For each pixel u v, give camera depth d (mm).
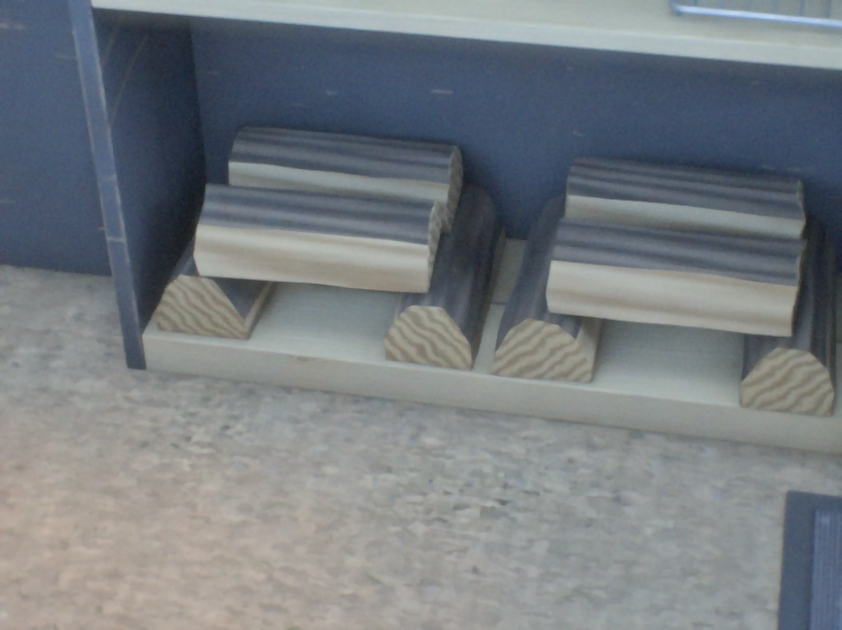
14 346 1600
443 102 1576
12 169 1628
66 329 1618
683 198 1487
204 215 1483
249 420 1510
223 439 1491
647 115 1539
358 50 1562
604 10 1291
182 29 1564
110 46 1397
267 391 1540
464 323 1478
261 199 1484
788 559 1358
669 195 1489
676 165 1563
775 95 1500
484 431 1491
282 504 1425
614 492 1427
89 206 1635
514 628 1312
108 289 1667
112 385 1552
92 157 1599
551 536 1389
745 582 1344
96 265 1677
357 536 1394
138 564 1375
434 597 1339
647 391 1466
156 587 1354
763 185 1483
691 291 1413
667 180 1492
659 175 1499
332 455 1471
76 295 1660
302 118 1619
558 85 1540
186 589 1352
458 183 1568
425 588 1347
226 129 1645
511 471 1450
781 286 1397
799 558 1359
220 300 1507
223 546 1388
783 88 1494
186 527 1406
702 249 1410
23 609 1339
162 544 1392
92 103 1401
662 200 1489
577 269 1425
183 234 1630
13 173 1631
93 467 1466
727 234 1425
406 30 1301
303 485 1443
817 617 1306
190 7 1330
